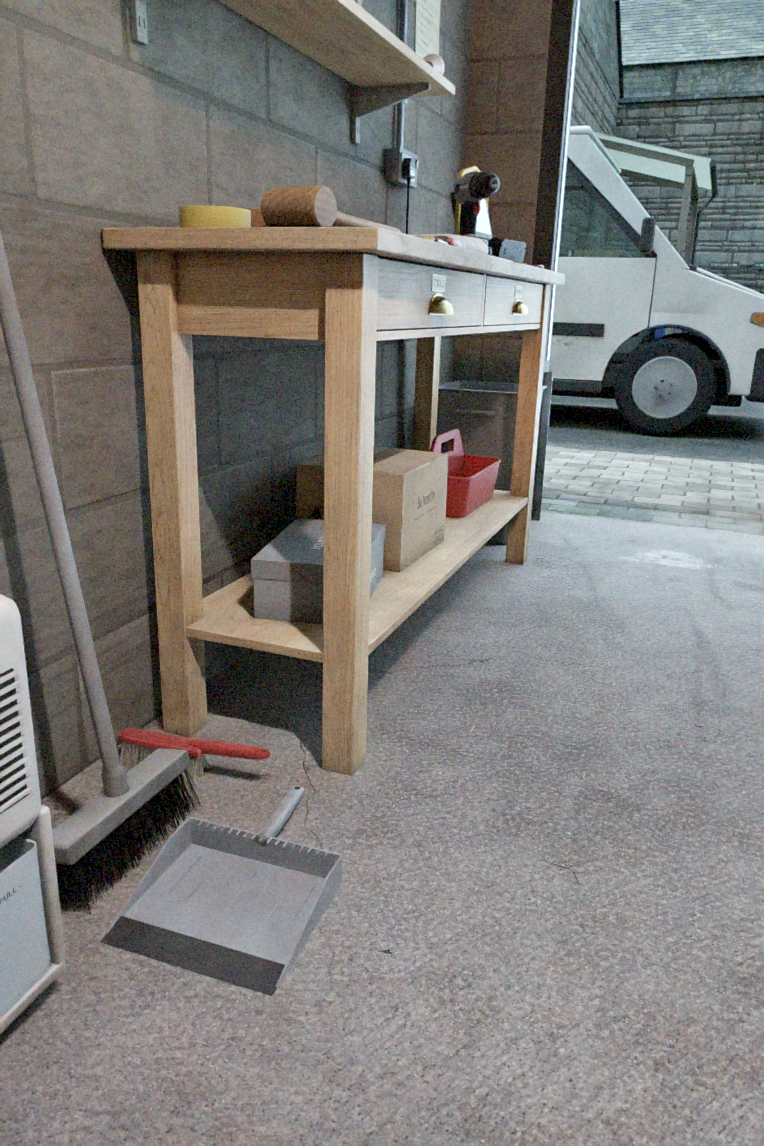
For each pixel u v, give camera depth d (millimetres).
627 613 2259
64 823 1114
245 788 1397
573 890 1175
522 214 2907
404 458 1943
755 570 2673
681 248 8232
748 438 5527
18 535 1223
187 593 1478
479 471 2595
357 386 1242
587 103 9221
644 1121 843
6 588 1215
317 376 2069
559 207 2899
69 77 1194
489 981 1012
